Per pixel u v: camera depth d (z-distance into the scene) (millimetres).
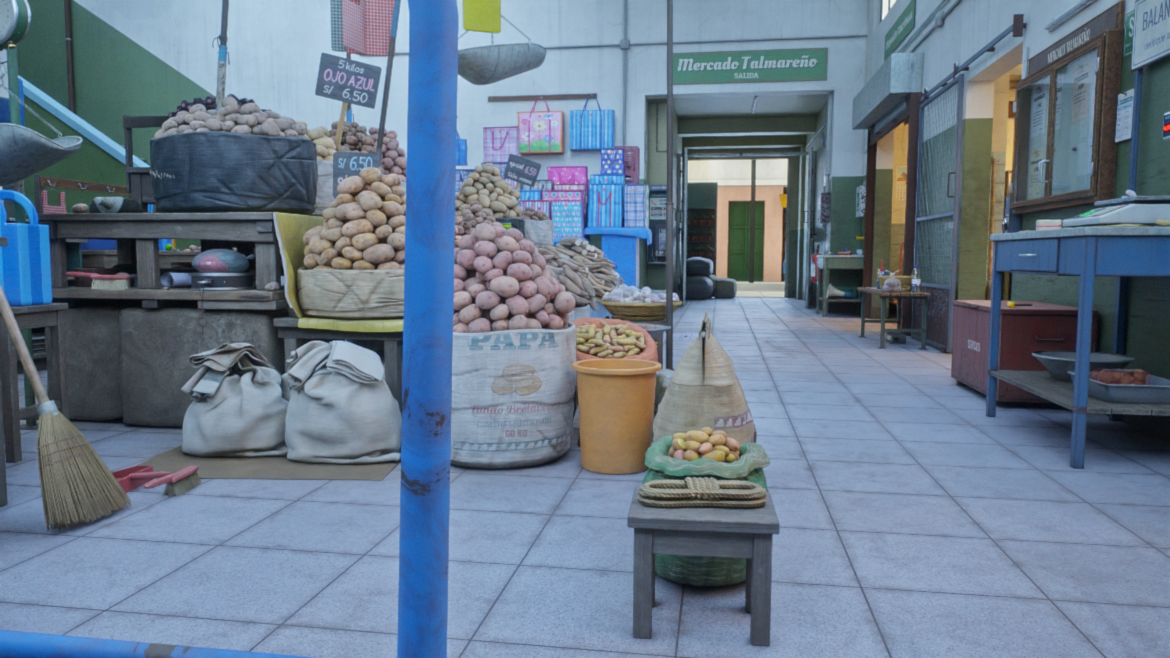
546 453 2930
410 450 442
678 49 11121
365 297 3302
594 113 11219
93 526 2282
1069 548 2140
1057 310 4040
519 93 11516
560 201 9987
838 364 5799
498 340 2814
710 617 1722
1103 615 1739
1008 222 5137
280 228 3475
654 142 11864
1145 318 3612
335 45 4382
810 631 1659
